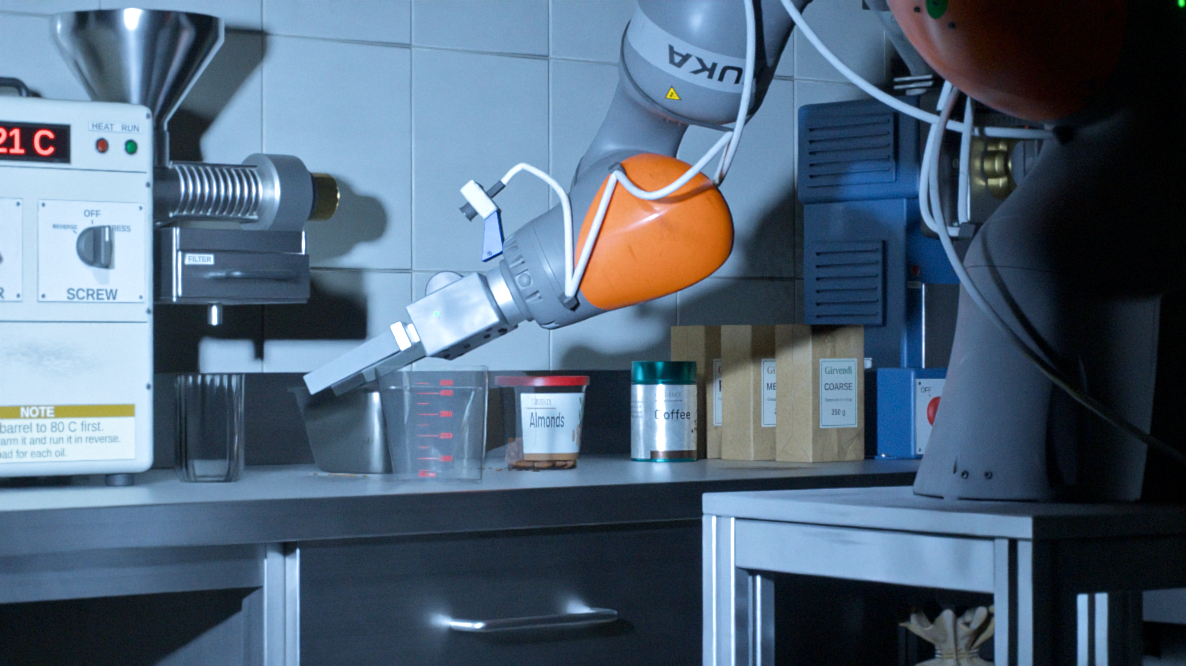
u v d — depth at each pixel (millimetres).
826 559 2100
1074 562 1927
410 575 2540
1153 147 2140
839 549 2087
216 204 2794
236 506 2391
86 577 2351
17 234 2551
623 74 2587
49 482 2728
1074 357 2090
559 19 3440
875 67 3796
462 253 3342
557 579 2651
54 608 2754
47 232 2571
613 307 2665
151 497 2436
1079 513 1935
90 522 2300
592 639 2678
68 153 2585
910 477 2924
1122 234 2107
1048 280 2103
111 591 2366
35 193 2566
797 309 3698
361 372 2759
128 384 2627
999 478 2086
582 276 2634
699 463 3156
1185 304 2056
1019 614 1920
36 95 2978
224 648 2541
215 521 2378
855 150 3458
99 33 2686
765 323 3661
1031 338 2103
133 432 2629
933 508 2001
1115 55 2104
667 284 2644
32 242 2564
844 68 2343
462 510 2547
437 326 2639
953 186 3350
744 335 3237
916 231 3418
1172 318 2049
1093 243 2103
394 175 3279
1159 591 3524
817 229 3513
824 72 3733
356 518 2471
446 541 2567
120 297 2620
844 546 2082
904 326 3407
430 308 2640
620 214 2619
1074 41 2085
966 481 2105
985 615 3341
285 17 3182
